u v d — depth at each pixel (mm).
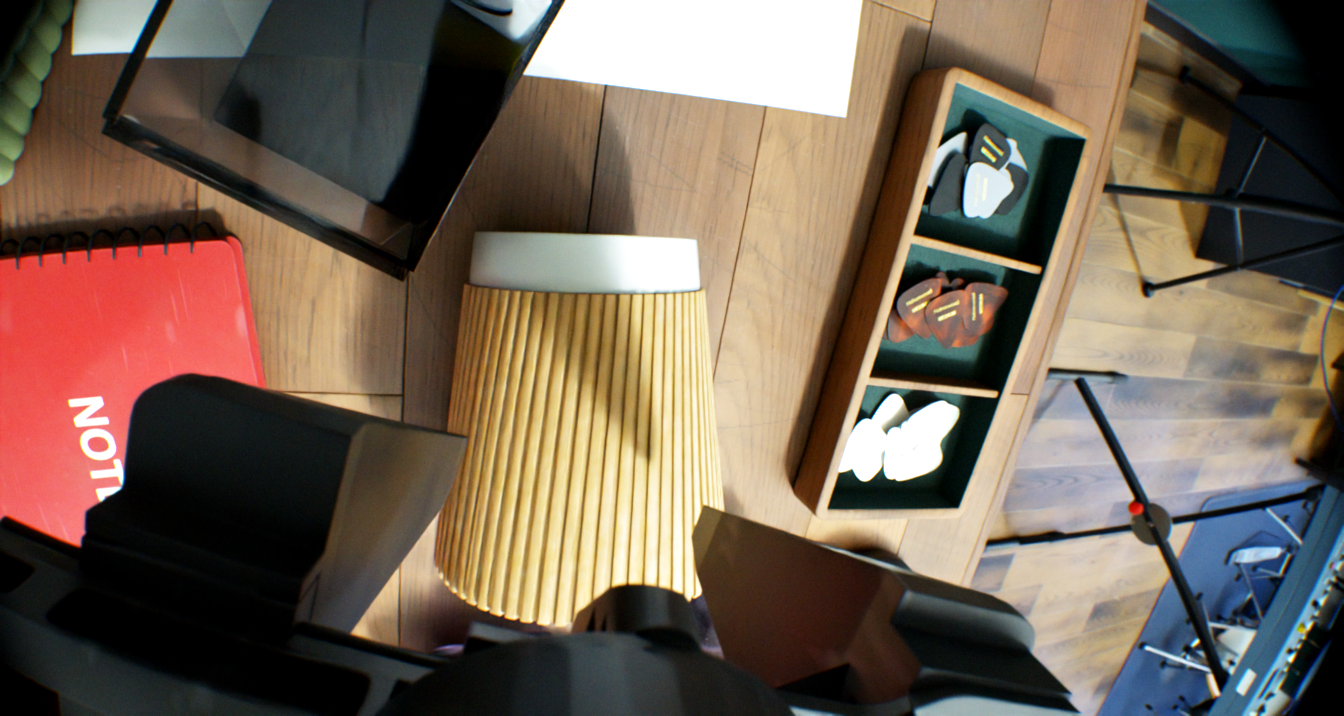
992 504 378
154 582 71
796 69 246
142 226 191
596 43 219
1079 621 2333
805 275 279
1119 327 1809
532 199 230
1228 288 1963
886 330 297
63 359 184
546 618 176
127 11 168
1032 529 1993
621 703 53
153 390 74
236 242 201
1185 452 2198
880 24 251
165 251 185
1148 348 1897
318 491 79
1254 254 1658
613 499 176
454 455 139
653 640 63
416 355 236
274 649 72
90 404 192
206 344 199
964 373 325
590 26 216
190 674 68
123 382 194
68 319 181
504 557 178
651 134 236
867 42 252
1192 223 1782
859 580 103
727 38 233
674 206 249
